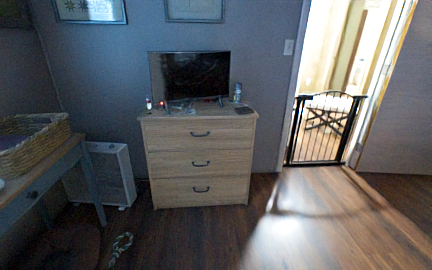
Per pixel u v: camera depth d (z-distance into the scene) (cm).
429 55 151.0
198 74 127.6
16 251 113.3
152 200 159.6
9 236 109.3
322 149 236.7
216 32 140.8
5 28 109.3
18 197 72.1
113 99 153.8
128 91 152.3
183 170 137.6
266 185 177.6
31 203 77.6
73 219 142.2
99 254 119.7
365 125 183.8
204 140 129.4
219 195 149.5
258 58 150.5
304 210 152.4
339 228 138.3
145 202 157.6
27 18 120.6
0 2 106.1
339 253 122.2
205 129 126.3
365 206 156.8
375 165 192.3
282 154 186.5
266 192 169.6
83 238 113.5
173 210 150.7
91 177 119.4
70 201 157.6
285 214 148.7
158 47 141.5
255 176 189.0
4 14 108.1
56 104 146.9
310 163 204.5
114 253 115.8
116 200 150.4
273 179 185.3
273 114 170.5
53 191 142.3
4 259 106.3
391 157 187.8
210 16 135.8
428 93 162.2
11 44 112.6
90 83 147.6
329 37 381.1
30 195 75.1
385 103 167.7
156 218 143.9
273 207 154.7
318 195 167.1
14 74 114.1
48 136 89.3
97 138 165.8
